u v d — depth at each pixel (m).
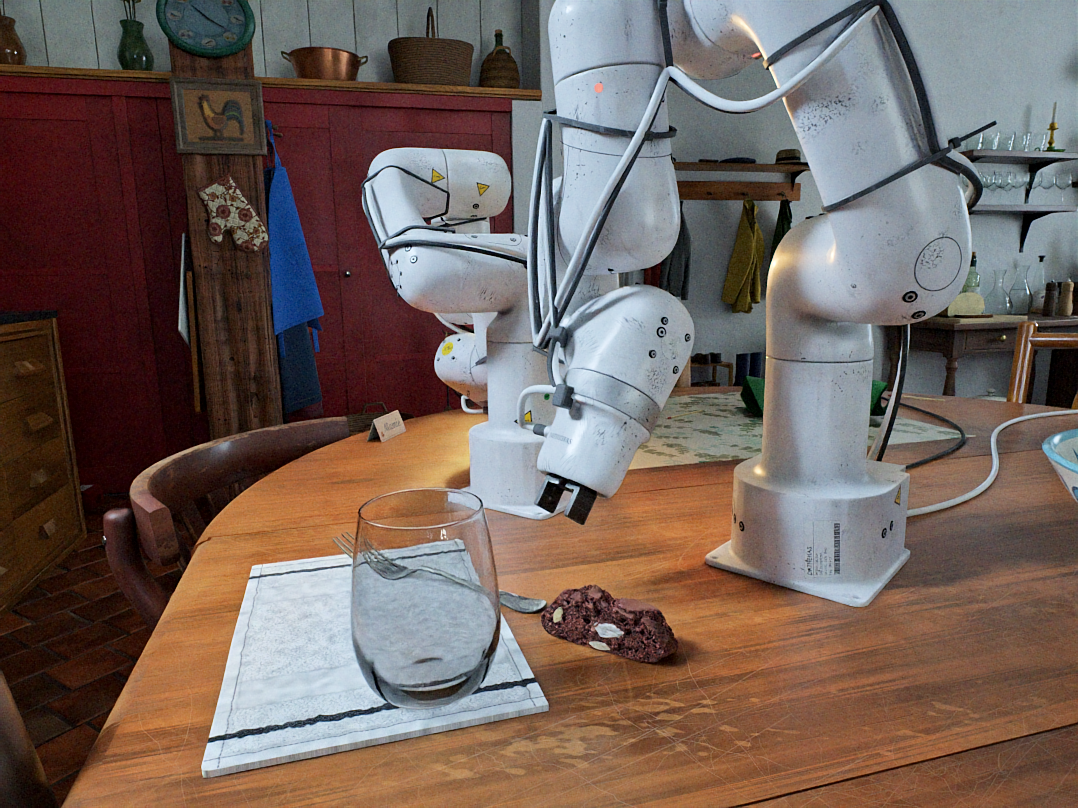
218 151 2.568
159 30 3.349
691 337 0.523
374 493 0.791
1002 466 0.858
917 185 0.399
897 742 0.361
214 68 2.546
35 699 1.702
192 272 2.667
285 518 0.713
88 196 3.087
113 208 3.114
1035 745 0.357
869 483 0.544
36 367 2.394
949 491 0.765
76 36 3.273
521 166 3.508
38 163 3.021
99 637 1.995
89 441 3.262
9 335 2.286
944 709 0.387
